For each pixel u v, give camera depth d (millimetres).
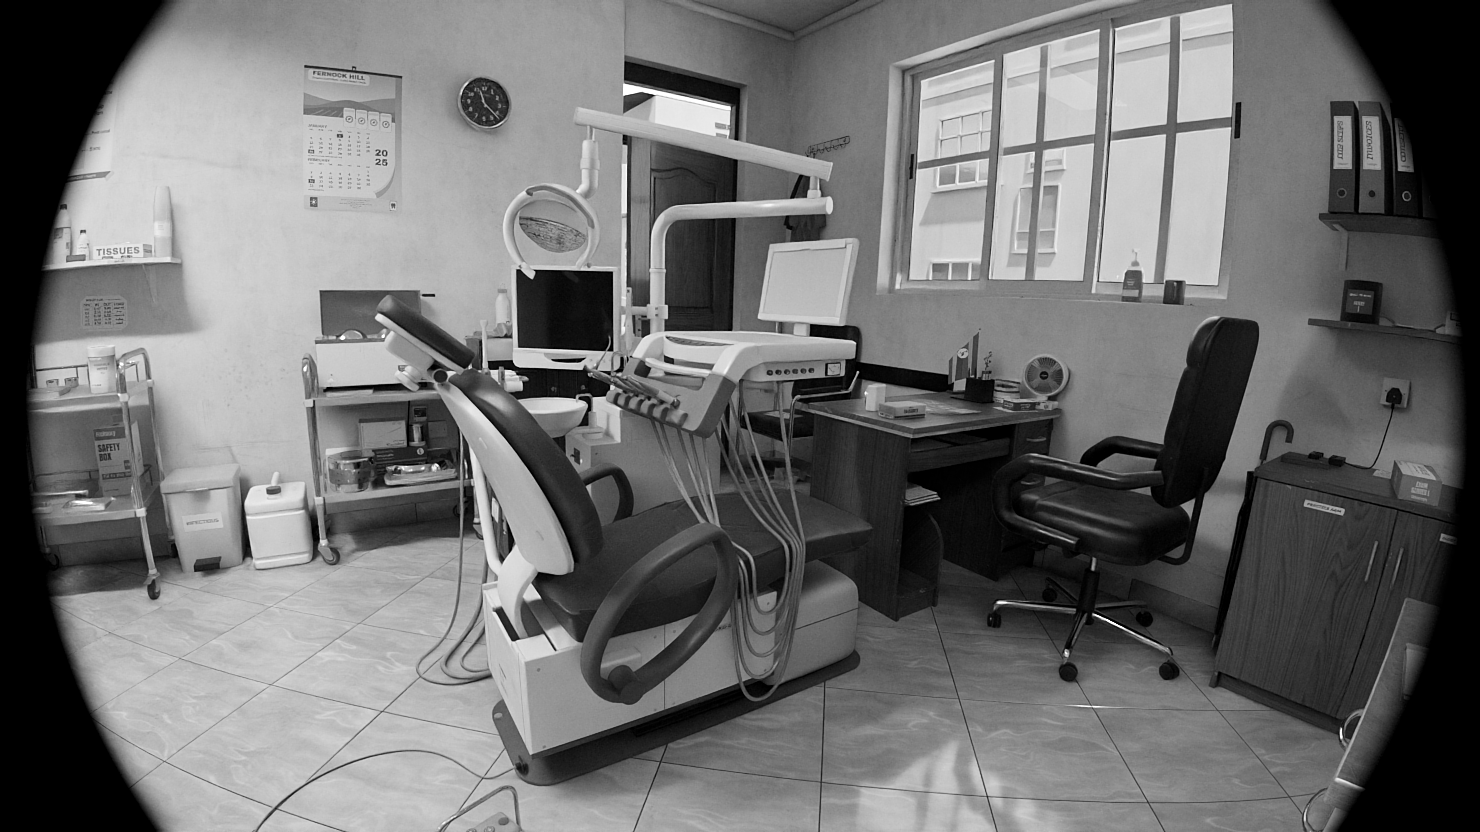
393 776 1401
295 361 2652
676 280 3751
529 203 1824
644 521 1856
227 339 2480
